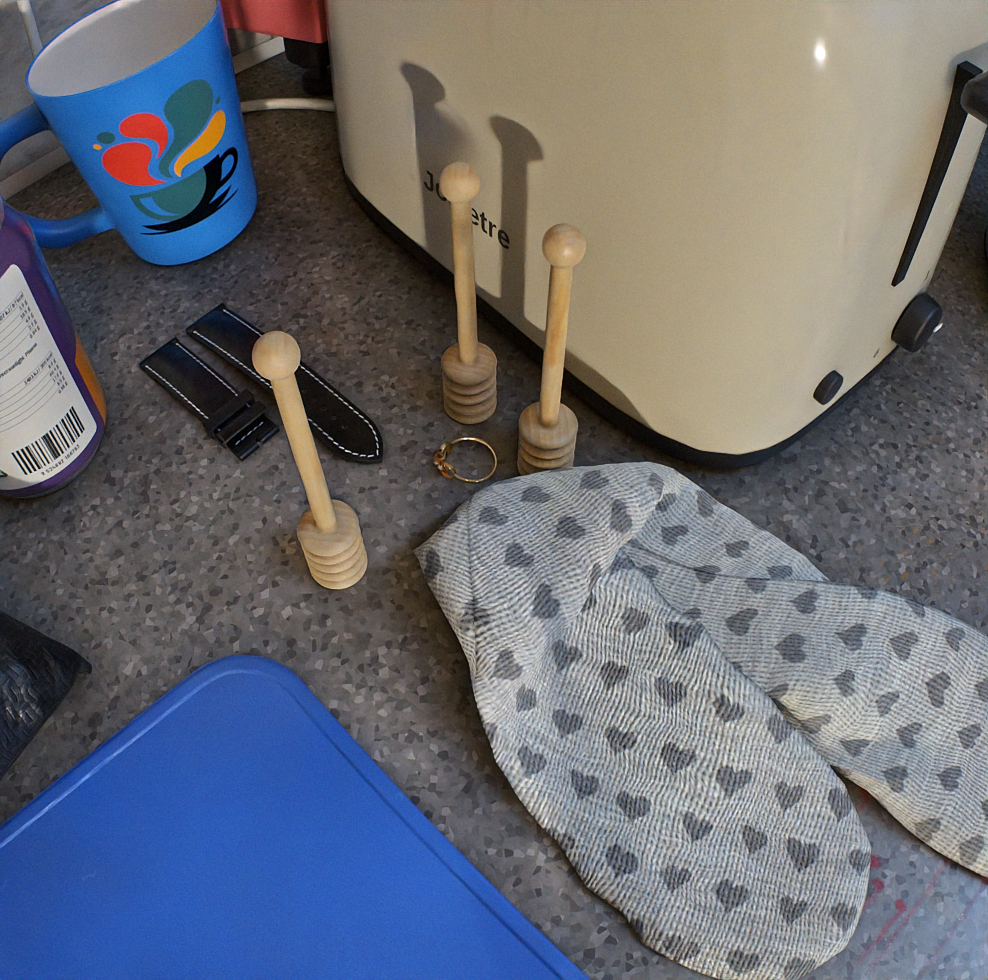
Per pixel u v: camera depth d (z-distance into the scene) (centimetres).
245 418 33.1
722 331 26.6
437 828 25.4
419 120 31.5
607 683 26.6
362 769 26.2
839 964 22.6
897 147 21.8
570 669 27.1
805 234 23.1
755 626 27.1
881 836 24.9
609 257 27.5
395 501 31.9
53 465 30.1
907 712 25.8
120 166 32.7
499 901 23.9
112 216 36.3
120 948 22.6
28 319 26.0
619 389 31.4
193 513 31.5
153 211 35.3
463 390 32.2
